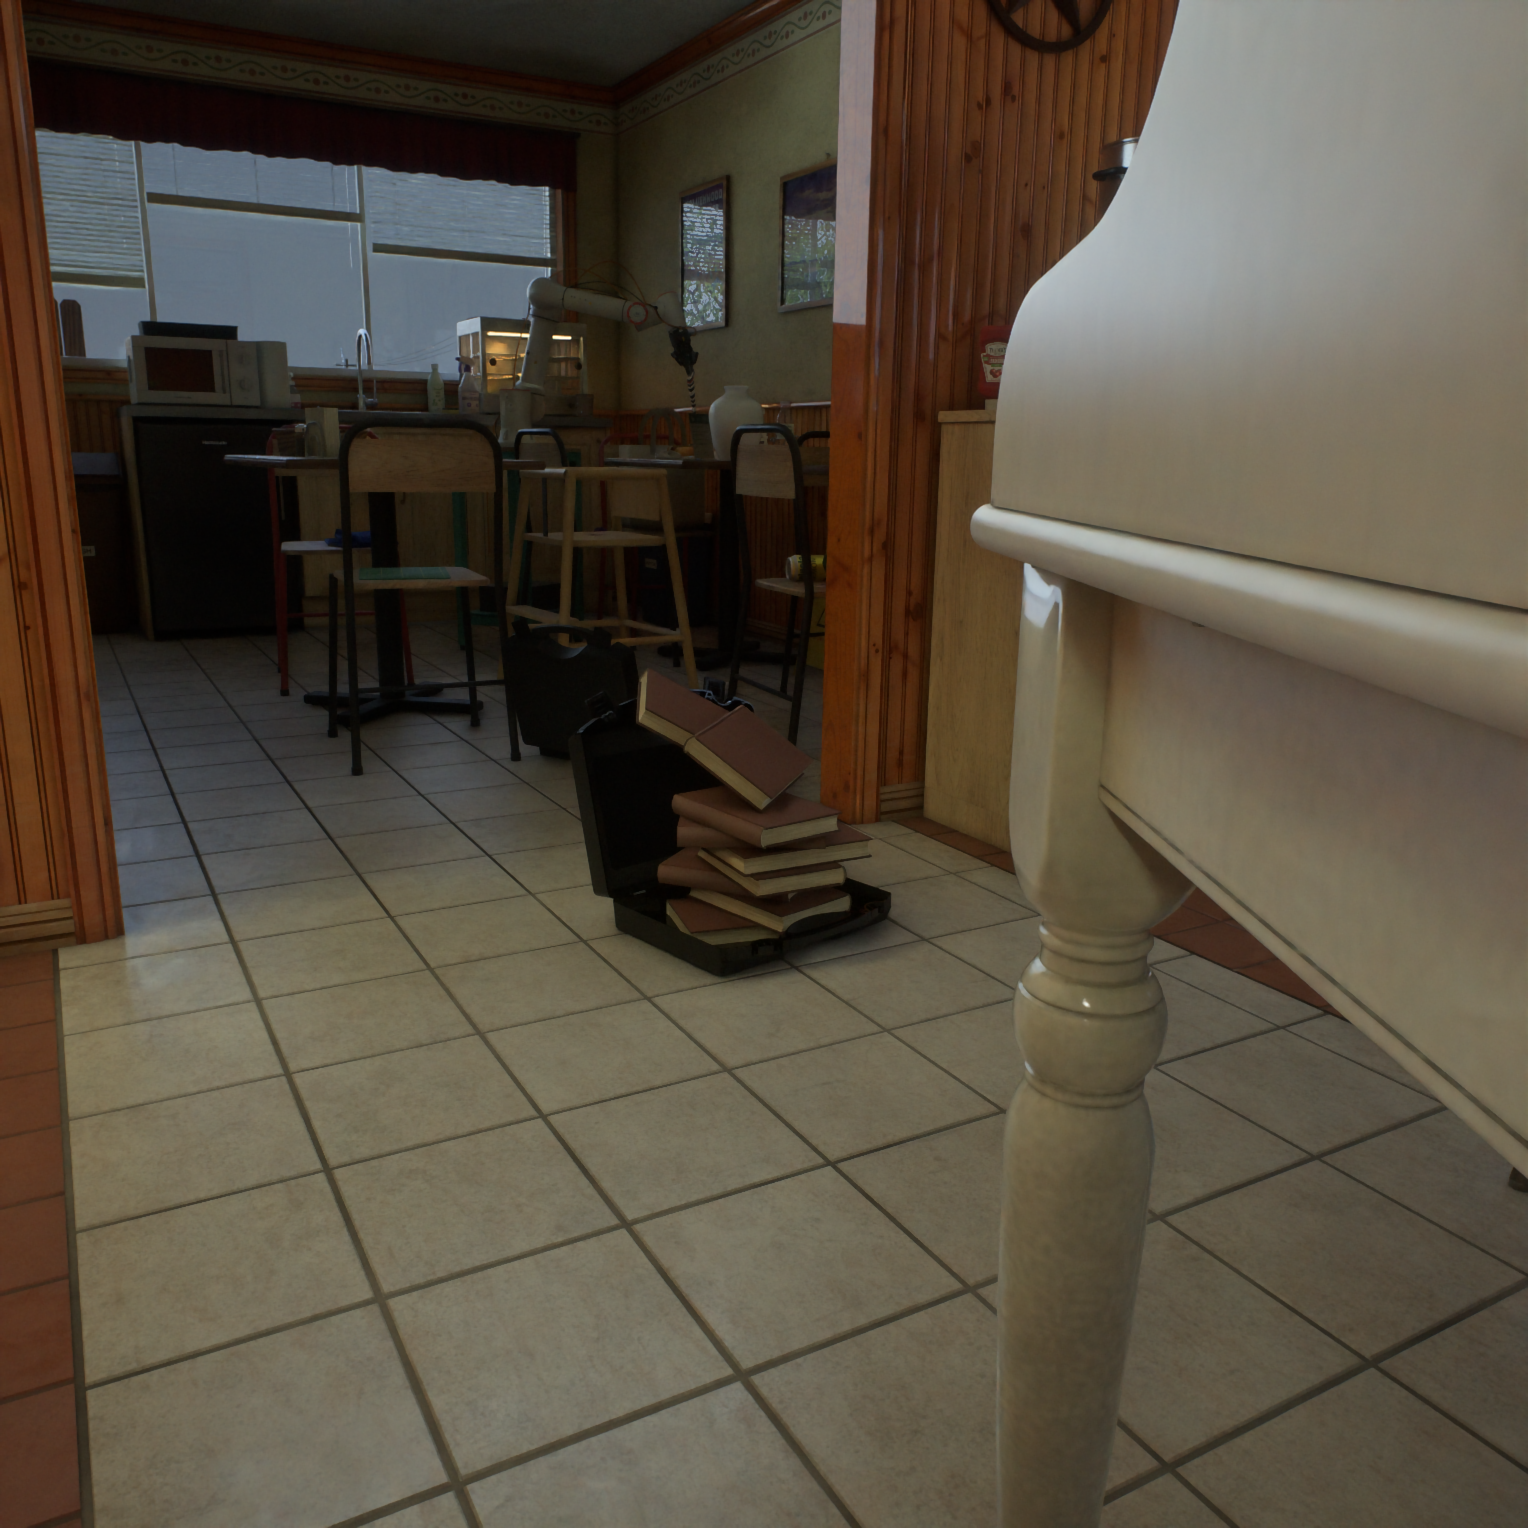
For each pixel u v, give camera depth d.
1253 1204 1.361
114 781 2.982
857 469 2.559
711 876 2.101
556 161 5.978
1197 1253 1.276
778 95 4.852
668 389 5.939
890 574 2.641
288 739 3.431
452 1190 1.365
